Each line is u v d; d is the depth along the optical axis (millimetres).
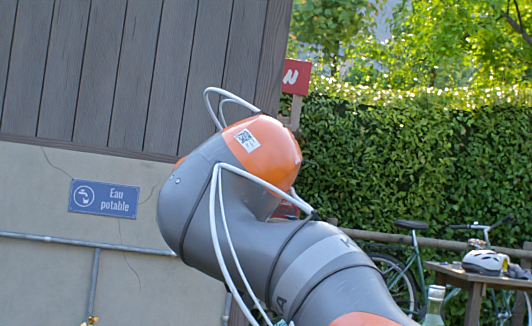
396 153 10703
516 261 11232
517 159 11096
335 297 1764
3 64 5102
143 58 5255
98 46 5202
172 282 5336
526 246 10688
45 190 5174
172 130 5302
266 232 1851
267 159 1903
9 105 5117
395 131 10698
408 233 10831
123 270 5277
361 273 1788
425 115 10955
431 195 11045
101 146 5225
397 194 10815
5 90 5127
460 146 11099
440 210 11045
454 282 8405
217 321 5396
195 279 5361
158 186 5299
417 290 10874
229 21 5344
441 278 8518
